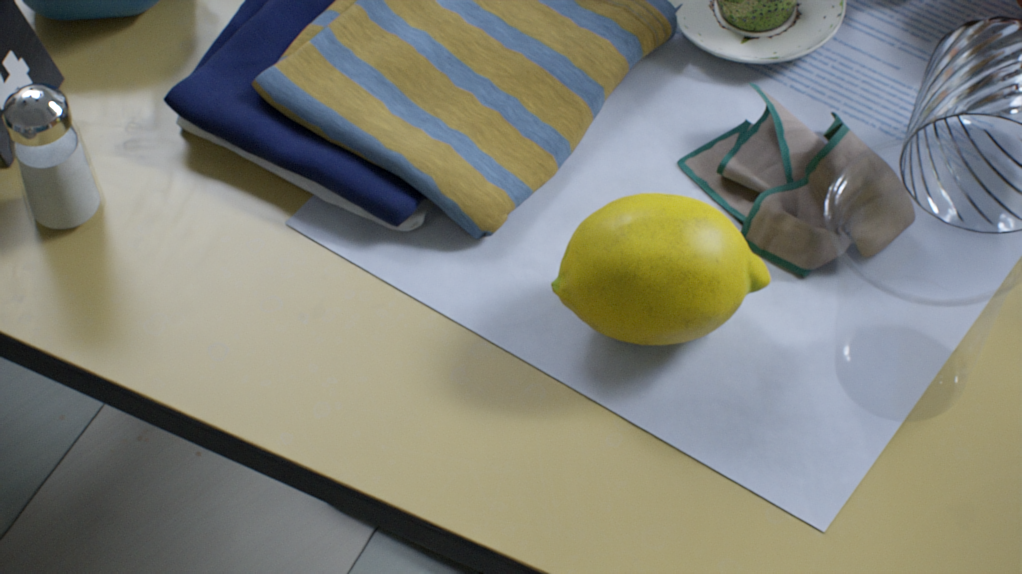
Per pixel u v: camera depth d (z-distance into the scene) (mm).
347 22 1054
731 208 1012
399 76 1037
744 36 1085
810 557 886
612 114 1058
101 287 994
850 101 1059
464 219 995
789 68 1076
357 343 968
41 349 971
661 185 1026
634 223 918
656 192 948
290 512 1777
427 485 916
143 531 1769
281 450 930
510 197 1004
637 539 894
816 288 981
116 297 990
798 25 1088
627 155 1039
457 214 994
